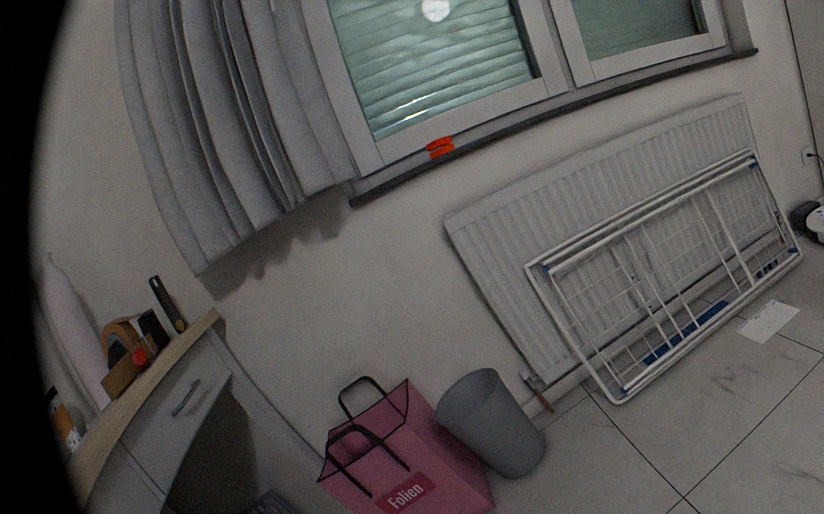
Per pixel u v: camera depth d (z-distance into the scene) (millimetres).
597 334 1283
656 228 1403
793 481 877
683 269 1518
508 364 1135
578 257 1121
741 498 858
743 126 1618
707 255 1599
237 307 495
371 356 802
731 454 978
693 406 1154
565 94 1281
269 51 407
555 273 1118
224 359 416
